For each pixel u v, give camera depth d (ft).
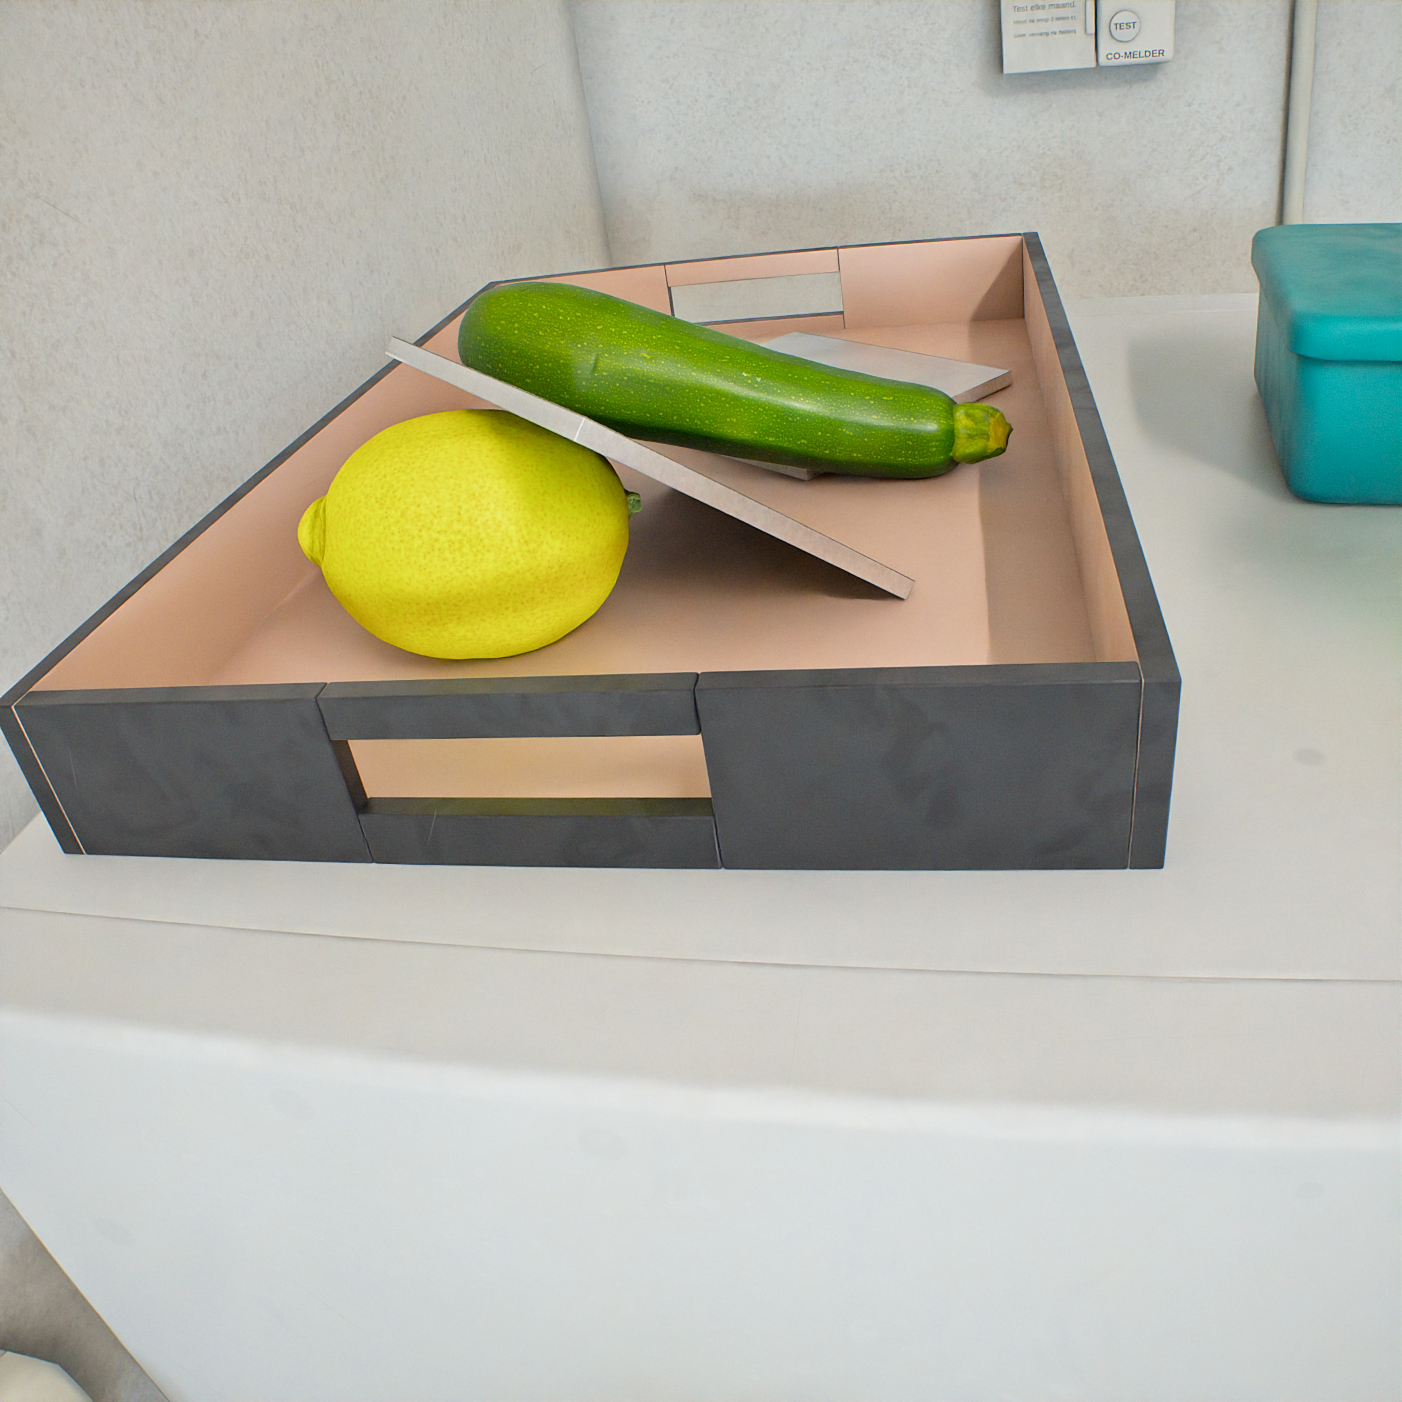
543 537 1.077
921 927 0.846
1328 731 0.966
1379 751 0.935
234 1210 0.959
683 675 0.859
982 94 2.936
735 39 2.981
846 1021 0.782
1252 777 0.932
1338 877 0.824
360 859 0.989
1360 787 0.901
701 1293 0.873
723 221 3.252
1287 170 2.839
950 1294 0.811
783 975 0.825
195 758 0.960
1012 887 0.867
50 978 0.915
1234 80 2.789
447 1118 0.810
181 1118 0.894
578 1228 0.855
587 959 0.864
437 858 0.973
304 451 1.448
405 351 1.211
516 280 2.080
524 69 2.718
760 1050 0.771
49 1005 0.887
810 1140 0.742
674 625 1.213
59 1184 1.013
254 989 0.878
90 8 1.357
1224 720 1.000
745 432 1.384
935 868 0.891
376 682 0.912
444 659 1.219
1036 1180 0.722
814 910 0.877
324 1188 0.903
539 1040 0.803
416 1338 1.020
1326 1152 0.662
